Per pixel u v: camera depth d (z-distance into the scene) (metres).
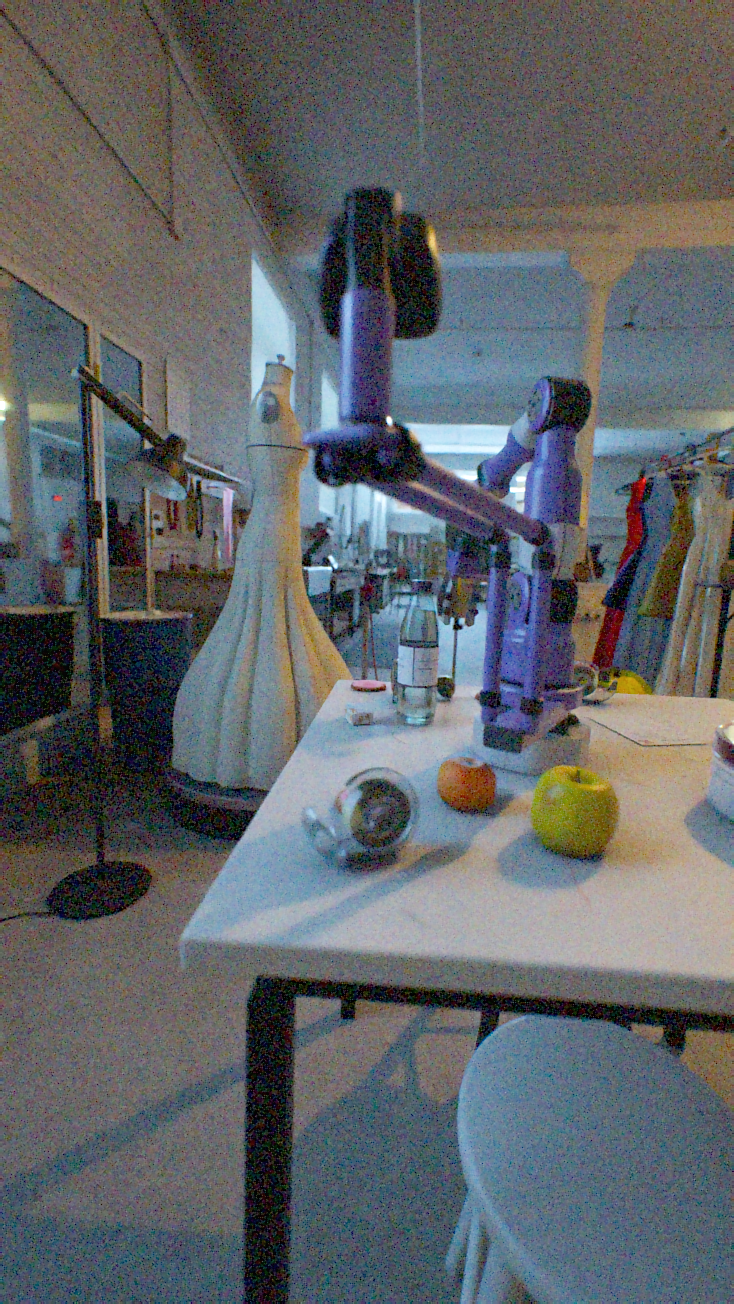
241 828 1.901
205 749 1.933
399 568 16.750
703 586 2.569
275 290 5.215
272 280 5.064
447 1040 1.150
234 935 0.362
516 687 0.671
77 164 2.415
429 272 0.361
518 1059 0.609
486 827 0.524
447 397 10.562
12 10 2.024
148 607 3.076
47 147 2.238
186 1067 1.071
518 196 4.749
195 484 3.666
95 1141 0.937
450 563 0.927
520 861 0.466
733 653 2.802
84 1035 1.134
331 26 3.329
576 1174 0.501
